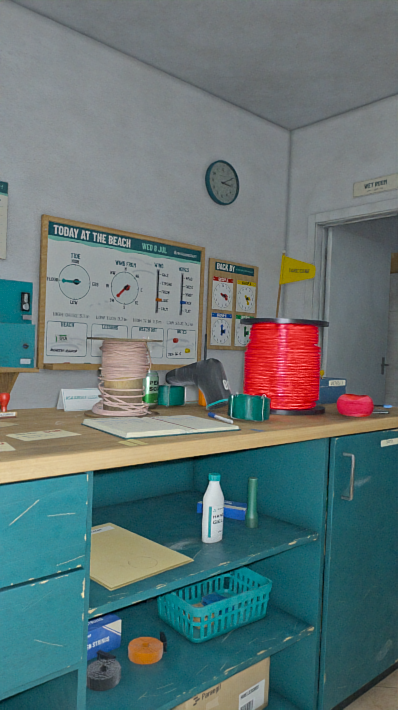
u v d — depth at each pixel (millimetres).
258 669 1451
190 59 3231
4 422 1224
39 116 2859
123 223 3239
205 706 1312
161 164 3410
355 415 1607
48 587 894
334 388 2001
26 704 1123
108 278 3162
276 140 4132
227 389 1582
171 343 3498
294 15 2761
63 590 913
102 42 3082
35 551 876
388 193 3594
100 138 3110
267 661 1477
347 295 4270
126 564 1176
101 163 3122
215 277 3732
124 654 1285
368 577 1579
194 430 1179
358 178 3770
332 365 4162
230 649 1325
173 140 3466
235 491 1687
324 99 3676
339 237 4157
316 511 1453
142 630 1397
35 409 1485
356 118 3789
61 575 910
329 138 3960
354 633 1541
